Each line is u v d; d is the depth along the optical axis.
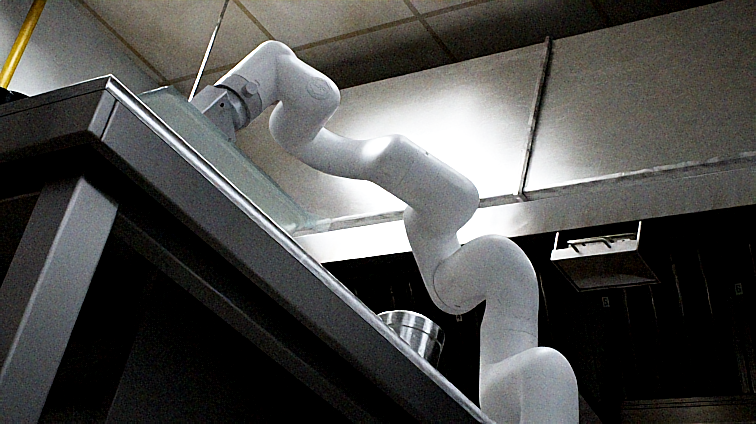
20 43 4.530
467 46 4.550
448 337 4.049
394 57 4.697
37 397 0.783
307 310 0.961
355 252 3.401
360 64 4.779
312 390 1.149
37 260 0.808
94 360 1.032
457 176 1.949
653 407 3.681
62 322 0.805
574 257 2.974
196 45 4.913
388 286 4.135
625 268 2.967
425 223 1.983
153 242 0.889
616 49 3.852
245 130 4.692
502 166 3.855
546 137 3.817
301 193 4.316
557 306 3.830
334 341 0.985
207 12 4.727
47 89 4.726
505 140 3.908
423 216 1.973
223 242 0.896
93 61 4.927
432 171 1.933
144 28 4.898
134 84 5.088
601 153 3.660
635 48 3.810
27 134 0.847
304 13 4.603
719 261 3.508
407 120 4.215
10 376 0.768
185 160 0.875
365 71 4.808
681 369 3.645
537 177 3.750
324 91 1.893
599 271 3.004
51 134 0.830
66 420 1.011
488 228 3.178
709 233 3.504
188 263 0.913
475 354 4.016
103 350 1.032
